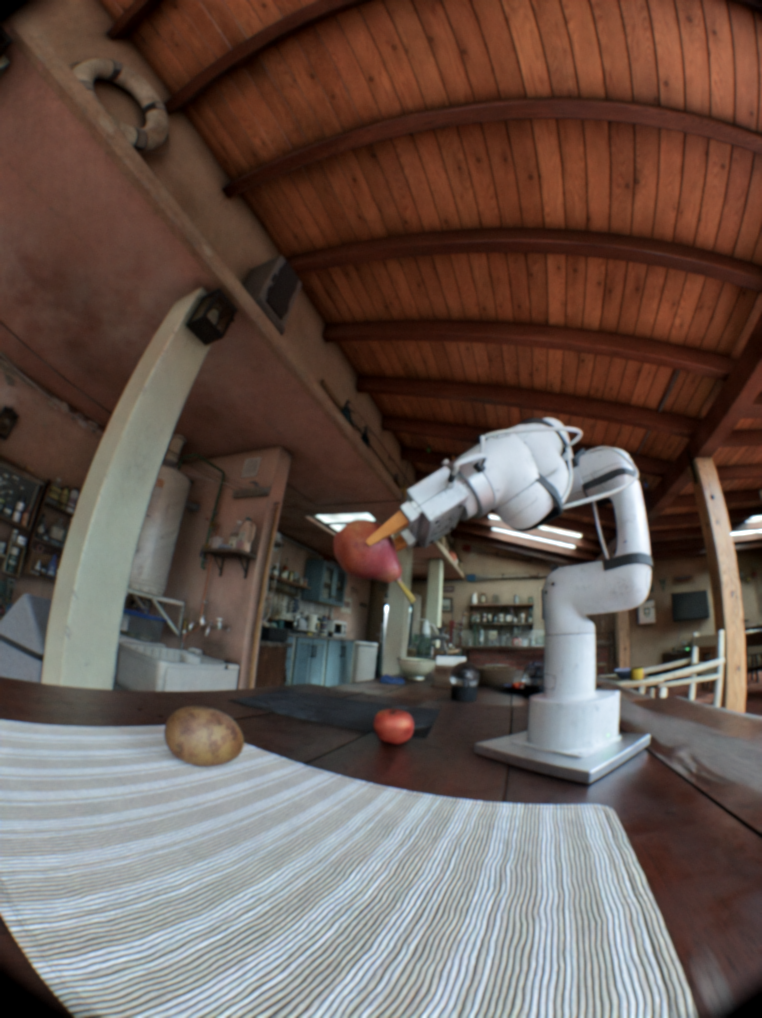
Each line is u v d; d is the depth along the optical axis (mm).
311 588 5065
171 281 1197
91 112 424
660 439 2338
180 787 223
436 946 84
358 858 173
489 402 2613
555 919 93
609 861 138
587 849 161
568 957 60
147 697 487
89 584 799
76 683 687
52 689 332
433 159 1160
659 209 949
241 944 69
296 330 2182
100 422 2269
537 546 5734
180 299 1283
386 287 2043
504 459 406
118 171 676
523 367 2307
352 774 352
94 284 1124
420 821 237
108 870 84
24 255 840
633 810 209
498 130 935
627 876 114
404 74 778
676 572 5529
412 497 372
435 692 1182
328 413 2125
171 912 75
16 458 1613
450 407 3118
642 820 186
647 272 1266
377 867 163
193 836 156
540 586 6414
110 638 836
